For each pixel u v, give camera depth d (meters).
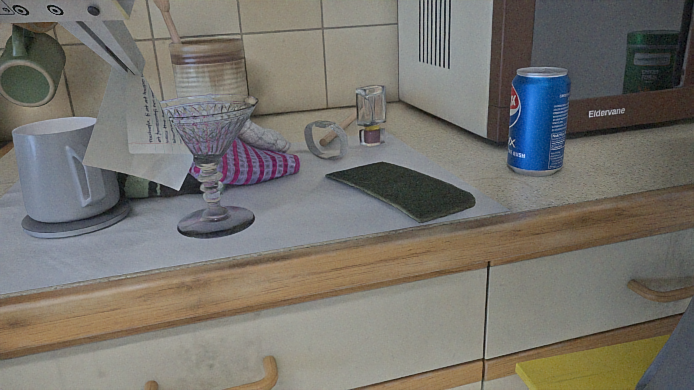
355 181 0.614
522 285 0.597
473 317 0.592
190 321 0.496
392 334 0.568
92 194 0.501
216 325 0.507
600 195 0.568
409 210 0.533
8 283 0.443
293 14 0.986
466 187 0.607
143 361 0.498
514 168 0.638
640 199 0.554
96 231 0.537
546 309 0.618
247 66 0.993
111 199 0.553
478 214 0.533
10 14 0.300
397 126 0.901
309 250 0.476
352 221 0.531
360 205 0.570
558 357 0.581
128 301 0.433
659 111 0.784
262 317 0.518
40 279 0.447
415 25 0.929
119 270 0.455
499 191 0.593
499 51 0.688
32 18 0.302
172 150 0.415
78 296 0.422
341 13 1.009
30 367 0.470
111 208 0.571
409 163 0.701
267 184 0.648
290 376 0.550
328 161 0.727
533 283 0.600
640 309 0.662
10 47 0.747
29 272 0.460
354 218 0.538
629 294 0.648
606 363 0.568
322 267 0.473
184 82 0.842
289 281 0.468
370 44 1.044
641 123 0.782
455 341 0.596
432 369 0.600
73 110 0.939
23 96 0.753
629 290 0.646
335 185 0.634
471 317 0.591
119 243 0.507
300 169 0.699
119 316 0.435
